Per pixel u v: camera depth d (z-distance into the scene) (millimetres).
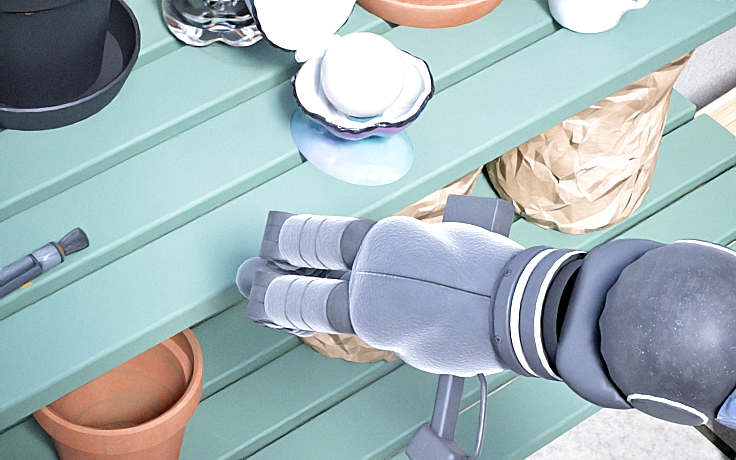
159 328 1095
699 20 1298
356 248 915
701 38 1300
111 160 1190
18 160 1177
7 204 1153
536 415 1523
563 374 864
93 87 1219
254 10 1141
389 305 889
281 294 945
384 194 1171
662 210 1686
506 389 1539
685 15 1301
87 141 1191
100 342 1081
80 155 1182
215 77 1236
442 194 1407
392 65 1141
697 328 812
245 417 1508
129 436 1349
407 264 886
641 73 1276
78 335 1084
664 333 816
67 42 1165
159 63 1243
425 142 1204
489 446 1500
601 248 875
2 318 1106
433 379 1543
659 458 1955
